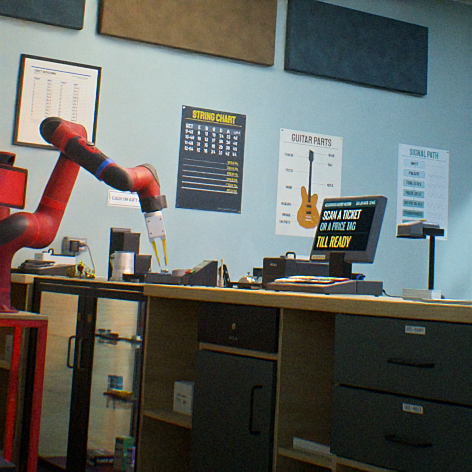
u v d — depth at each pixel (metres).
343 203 3.482
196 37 5.703
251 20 5.934
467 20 7.044
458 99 6.887
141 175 3.819
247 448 2.971
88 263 5.205
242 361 3.063
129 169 3.802
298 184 6.027
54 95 5.216
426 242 6.543
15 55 5.138
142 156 5.470
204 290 3.298
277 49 6.081
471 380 2.312
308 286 3.218
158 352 3.609
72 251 5.082
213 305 3.245
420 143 6.632
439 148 6.723
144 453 3.521
